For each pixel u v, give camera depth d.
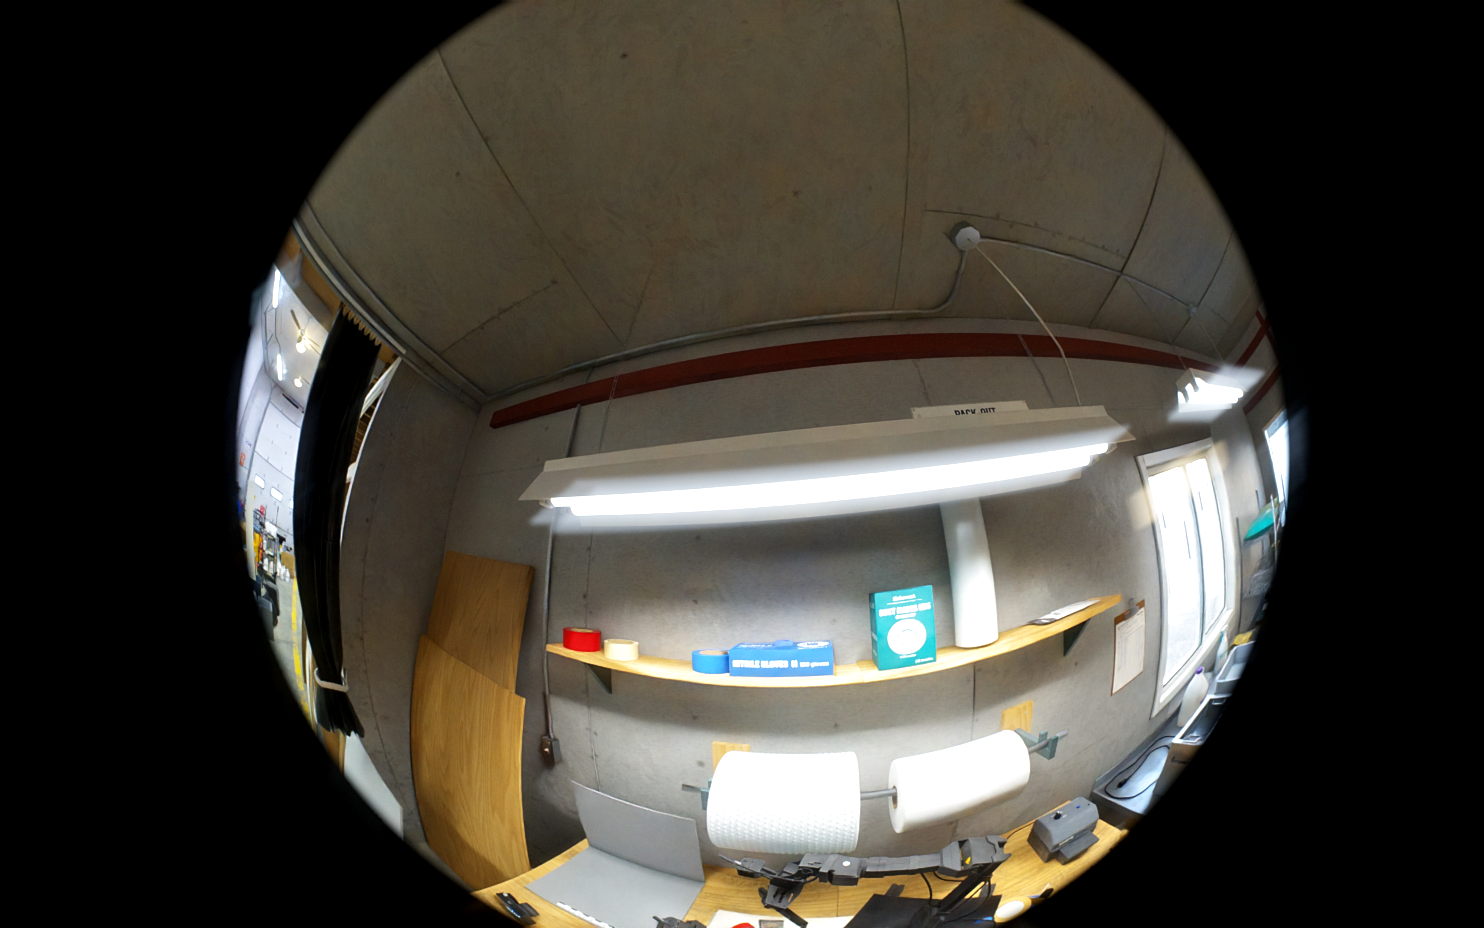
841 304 1.136
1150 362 0.809
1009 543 0.766
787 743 0.659
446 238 0.577
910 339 1.074
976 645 0.573
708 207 0.764
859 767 0.586
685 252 0.909
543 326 1.110
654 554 0.964
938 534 0.831
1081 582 0.640
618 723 0.735
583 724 0.738
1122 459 0.737
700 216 0.790
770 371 1.168
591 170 0.580
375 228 0.317
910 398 1.026
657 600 0.900
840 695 0.700
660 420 1.176
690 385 1.219
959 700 0.614
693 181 0.678
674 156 0.595
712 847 0.484
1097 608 0.480
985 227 0.731
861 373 1.102
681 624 0.858
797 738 0.662
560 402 1.286
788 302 1.132
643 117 0.465
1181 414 0.666
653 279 0.996
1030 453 0.373
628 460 0.552
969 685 0.626
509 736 0.563
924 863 0.160
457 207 0.496
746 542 0.931
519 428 1.355
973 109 0.361
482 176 0.447
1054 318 1.024
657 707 0.752
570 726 0.735
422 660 0.716
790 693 0.726
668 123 0.497
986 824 0.341
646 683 0.790
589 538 1.028
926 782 0.363
